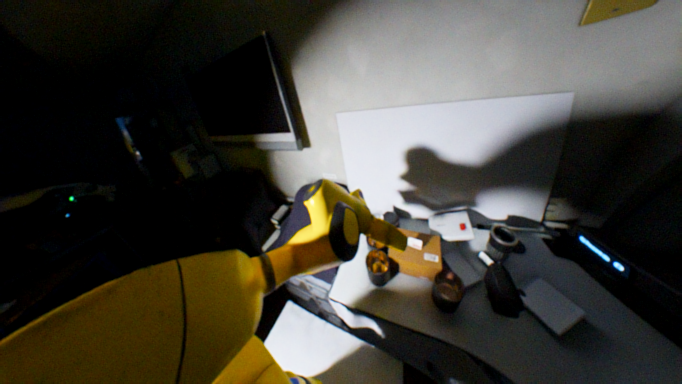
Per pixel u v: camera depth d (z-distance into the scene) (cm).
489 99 44.8
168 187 208.6
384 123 62.7
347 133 71.5
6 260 132.2
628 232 36.8
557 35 32.2
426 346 36.2
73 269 91.9
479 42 41.2
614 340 28.6
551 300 31.5
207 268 12.9
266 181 121.1
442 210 61.8
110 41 104.4
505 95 42.7
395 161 65.2
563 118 36.4
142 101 210.9
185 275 11.5
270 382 19.6
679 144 29.4
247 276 14.6
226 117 94.6
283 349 42.0
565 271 36.1
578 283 34.1
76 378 6.7
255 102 77.6
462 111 49.3
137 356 7.4
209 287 11.6
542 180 42.5
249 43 65.6
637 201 34.0
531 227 47.1
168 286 10.1
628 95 30.8
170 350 8.1
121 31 98.6
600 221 38.4
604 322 29.9
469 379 29.9
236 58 72.2
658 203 33.0
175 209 219.4
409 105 57.0
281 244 79.3
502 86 42.3
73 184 103.2
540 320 29.9
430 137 56.4
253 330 12.5
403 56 51.9
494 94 44.1
